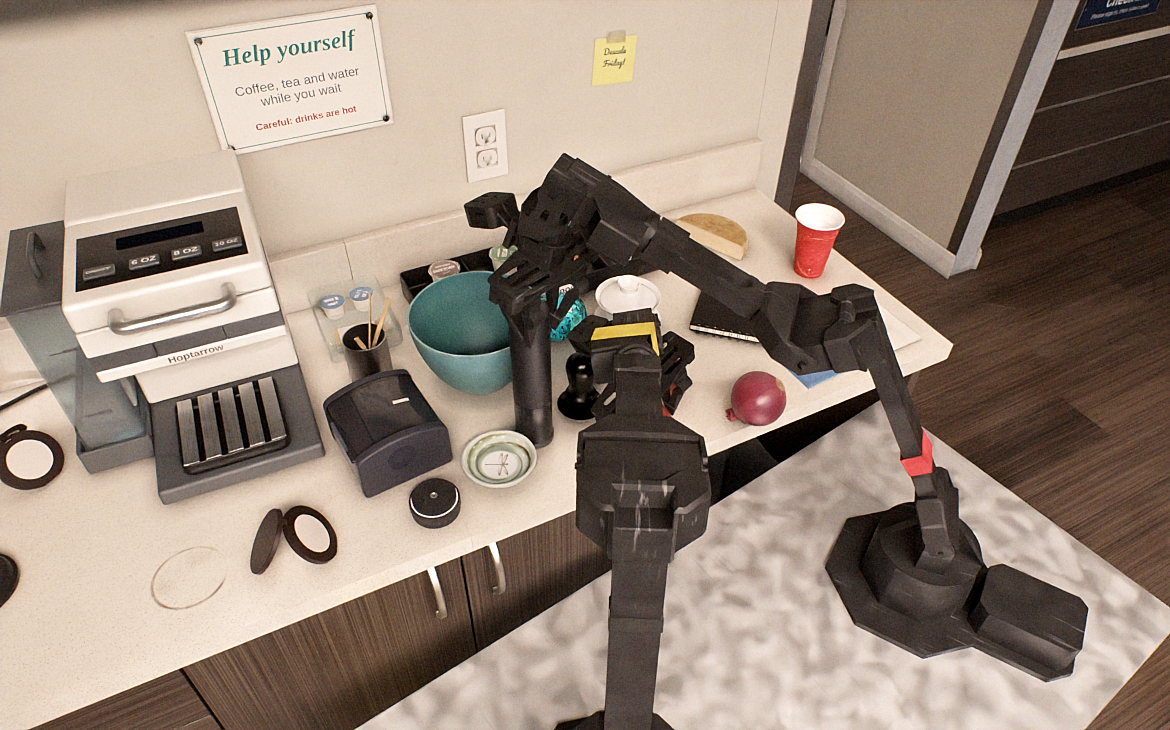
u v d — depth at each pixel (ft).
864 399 4.695
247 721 3.371
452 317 3.848
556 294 3.113
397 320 4.126
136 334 2.742
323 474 3.365
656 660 2.074
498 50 3.884
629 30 4.152
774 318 2.597
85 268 2.736
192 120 3.426
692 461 1.977
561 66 4.097
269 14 3.314
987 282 9.488
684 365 3.276
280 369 3.693
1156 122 10.461
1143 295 9.365
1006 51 7.986
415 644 3.611
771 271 4.514
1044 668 3.040
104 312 2.643
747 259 4.596
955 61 8.555
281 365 3.674
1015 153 8.636
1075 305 9.192
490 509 3.250
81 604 2.891
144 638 2.799
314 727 3.645
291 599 2.927
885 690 2.996
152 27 3.146
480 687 2.975
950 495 3.110
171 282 2.693
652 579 1.921
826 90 10.400
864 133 10.073
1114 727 5.577
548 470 3.408
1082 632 2.994
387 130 3.870
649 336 2.791
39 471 3.269
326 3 3.392
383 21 3.547
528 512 3.243
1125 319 9.019
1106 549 6.691
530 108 4.163
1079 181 10.458
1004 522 3.585
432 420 3.288
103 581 2.963
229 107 3.442
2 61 2.986
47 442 3.320
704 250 2.685
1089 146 10.029
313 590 2.957
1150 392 8.131
